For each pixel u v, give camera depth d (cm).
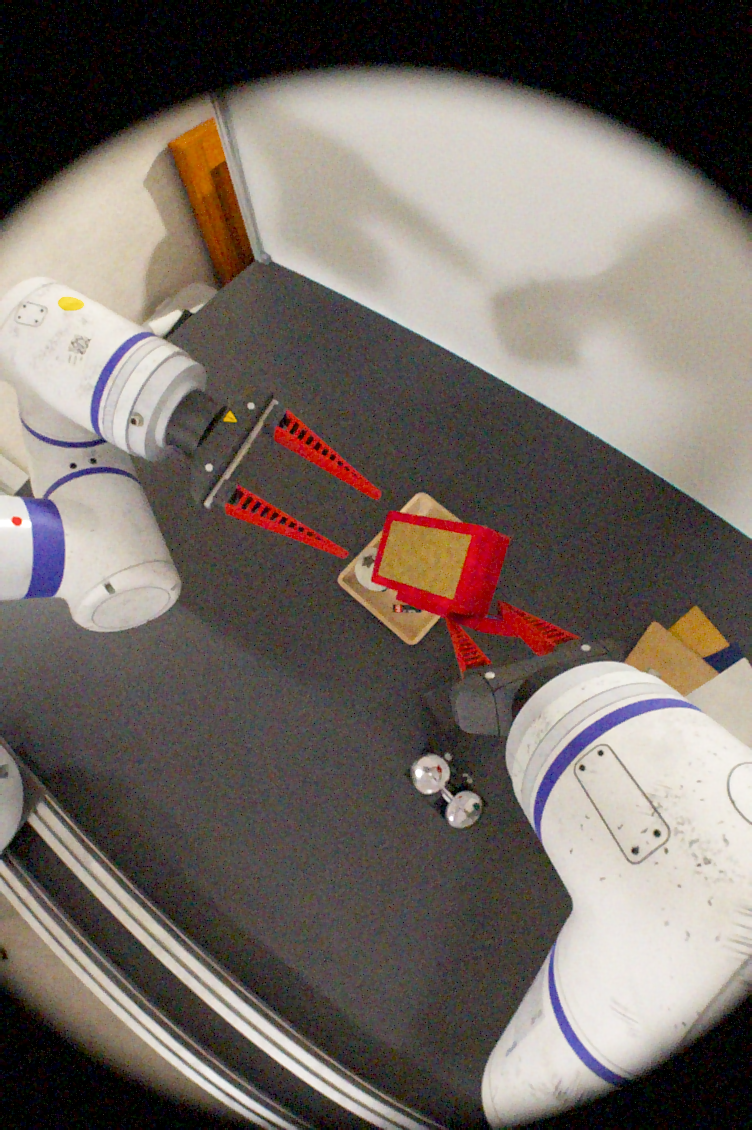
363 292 95.0
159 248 127.9
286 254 98.9
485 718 29.2
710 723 18.3
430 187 65.3
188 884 69.2
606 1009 14.3
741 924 11.0
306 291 100.2
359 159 67.6
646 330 63.5
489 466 86.3
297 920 67.3
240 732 75.2
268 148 75.0
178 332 98.7
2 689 78.6
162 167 110.4
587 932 16.2
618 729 18.7
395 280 86.8
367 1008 63.5
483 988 63.7
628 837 15.4
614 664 23.6
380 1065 61.0
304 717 75.5
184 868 69.8
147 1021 60.0
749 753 16.4
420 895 67.7
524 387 89.4
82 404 34.8
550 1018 17.0
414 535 42.1
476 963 64.7
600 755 18.3
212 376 94.7
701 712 19.4
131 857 70.4
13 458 130.3
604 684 21.4
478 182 60.2
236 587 81.9
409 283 85.3
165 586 41.5
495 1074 20.3
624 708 19.6
